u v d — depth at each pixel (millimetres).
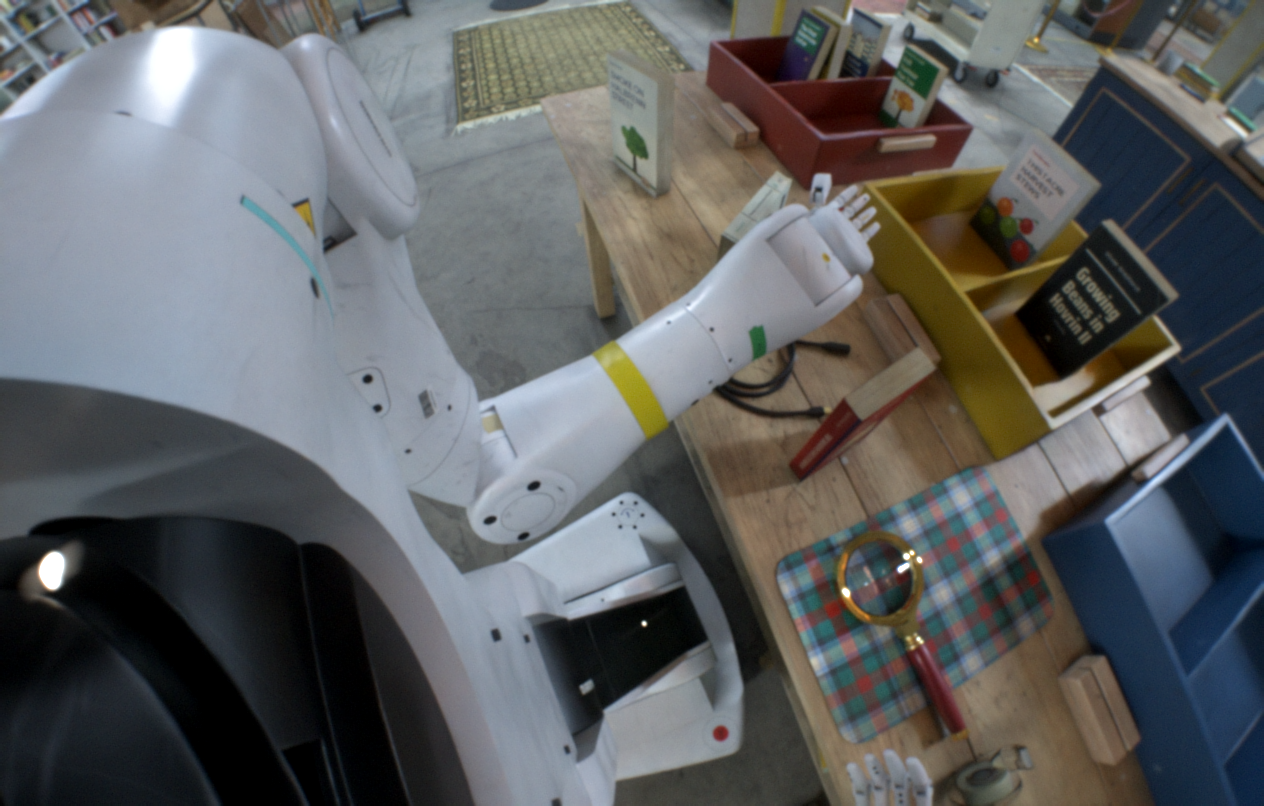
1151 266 410
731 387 584
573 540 883
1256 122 3118
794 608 469
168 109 63
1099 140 1339
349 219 151
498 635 176
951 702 390
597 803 254
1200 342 1202
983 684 418
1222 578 413
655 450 1367
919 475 532
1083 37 3427
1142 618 348
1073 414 444
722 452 554
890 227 601
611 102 690
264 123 88
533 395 350
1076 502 504
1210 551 443
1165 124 1068
